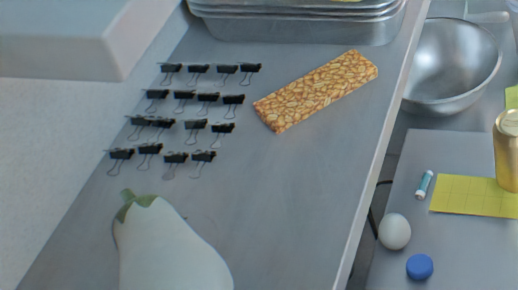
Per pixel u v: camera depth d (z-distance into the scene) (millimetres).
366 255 1211
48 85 675
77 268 651
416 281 1049
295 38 852
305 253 642
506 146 1084
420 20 889
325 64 807
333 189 693
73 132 710
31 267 656
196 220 680
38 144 665
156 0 349
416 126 1419
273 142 745
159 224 602
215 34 869
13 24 324
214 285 550
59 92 689
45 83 671
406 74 830
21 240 649
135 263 561
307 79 790
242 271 634
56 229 686
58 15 326
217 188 706
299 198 689
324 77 790
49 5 333
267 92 802
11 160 634
